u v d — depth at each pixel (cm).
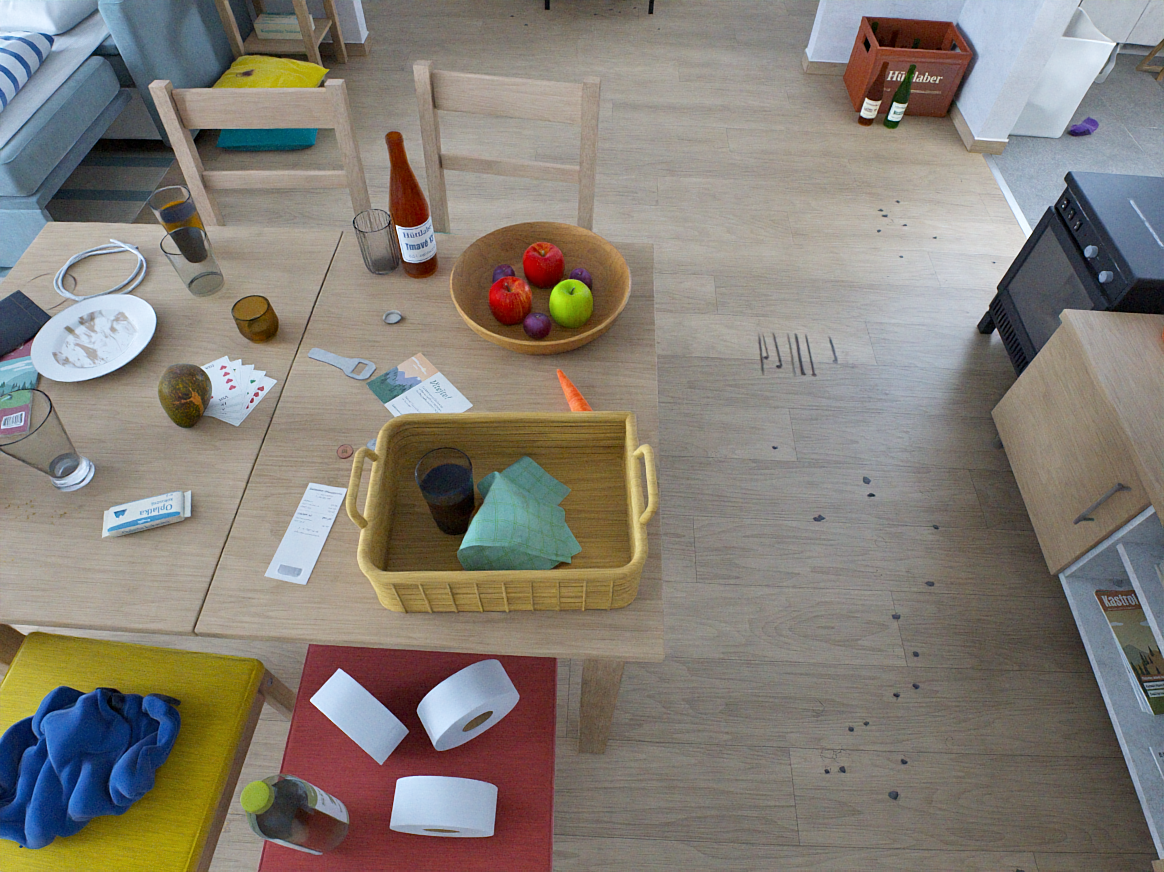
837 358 217.6
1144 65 333.3
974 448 198.2
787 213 260.2
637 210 259.4
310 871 95.8
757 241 250.2
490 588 83.3
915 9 298.5
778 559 176.8
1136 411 143.1
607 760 148.3
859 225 257.0
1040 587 173.3
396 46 331.7
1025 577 174.8
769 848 139.0
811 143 288.6
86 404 107.8
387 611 89.1
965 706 155.9
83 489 98.7
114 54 241.5
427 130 159.5
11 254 224.7
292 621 88.1
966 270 243.6
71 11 241.3
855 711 155.0
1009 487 190.7
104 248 129.5
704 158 280.3
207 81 278.0
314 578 91.6
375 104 300.3
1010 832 140.9
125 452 102.6
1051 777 147.2
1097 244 172.0
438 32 340.8
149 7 238.2
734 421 202.3
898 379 213.0
